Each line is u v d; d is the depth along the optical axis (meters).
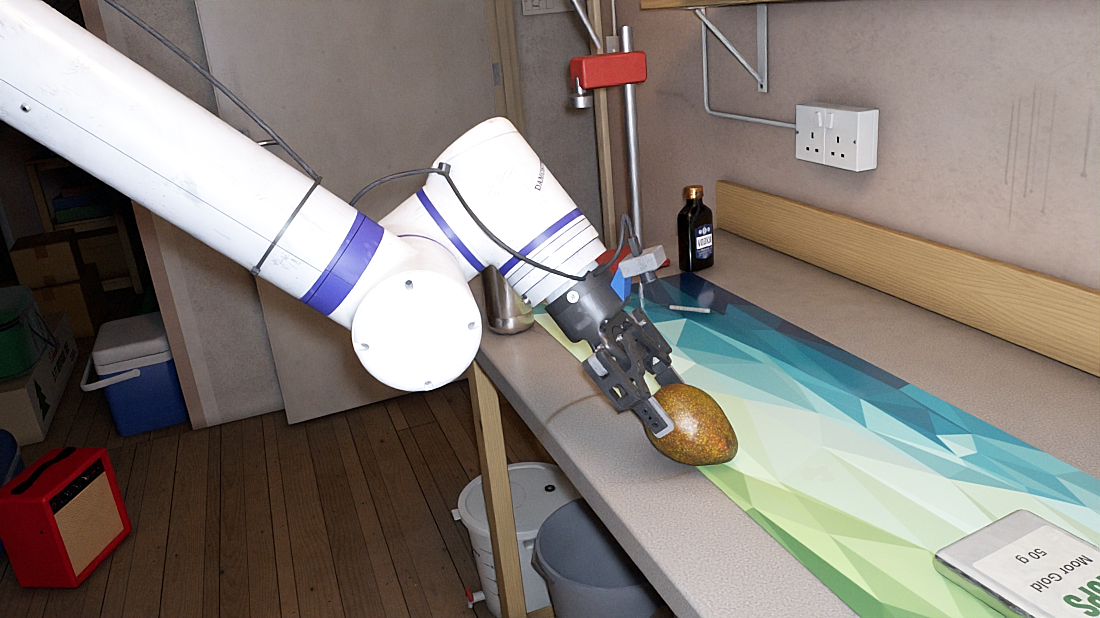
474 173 0.757
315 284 0.623
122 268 4.658
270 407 3.028
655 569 0.686
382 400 3.075
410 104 2.760
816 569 0.648
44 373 3.168
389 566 2.110
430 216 0.759
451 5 2.724
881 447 0.808
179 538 2.307
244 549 2.232
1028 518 0.650
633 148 1.377
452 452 2.637
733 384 0.967
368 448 2.709
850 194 1.258
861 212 1.243
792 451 0.816
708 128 1.607
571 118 3.134
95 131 0.552
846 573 0.640
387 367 0.628
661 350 0.843
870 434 0.833
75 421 3.101
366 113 2.708
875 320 1.112
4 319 2.918
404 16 2.672
